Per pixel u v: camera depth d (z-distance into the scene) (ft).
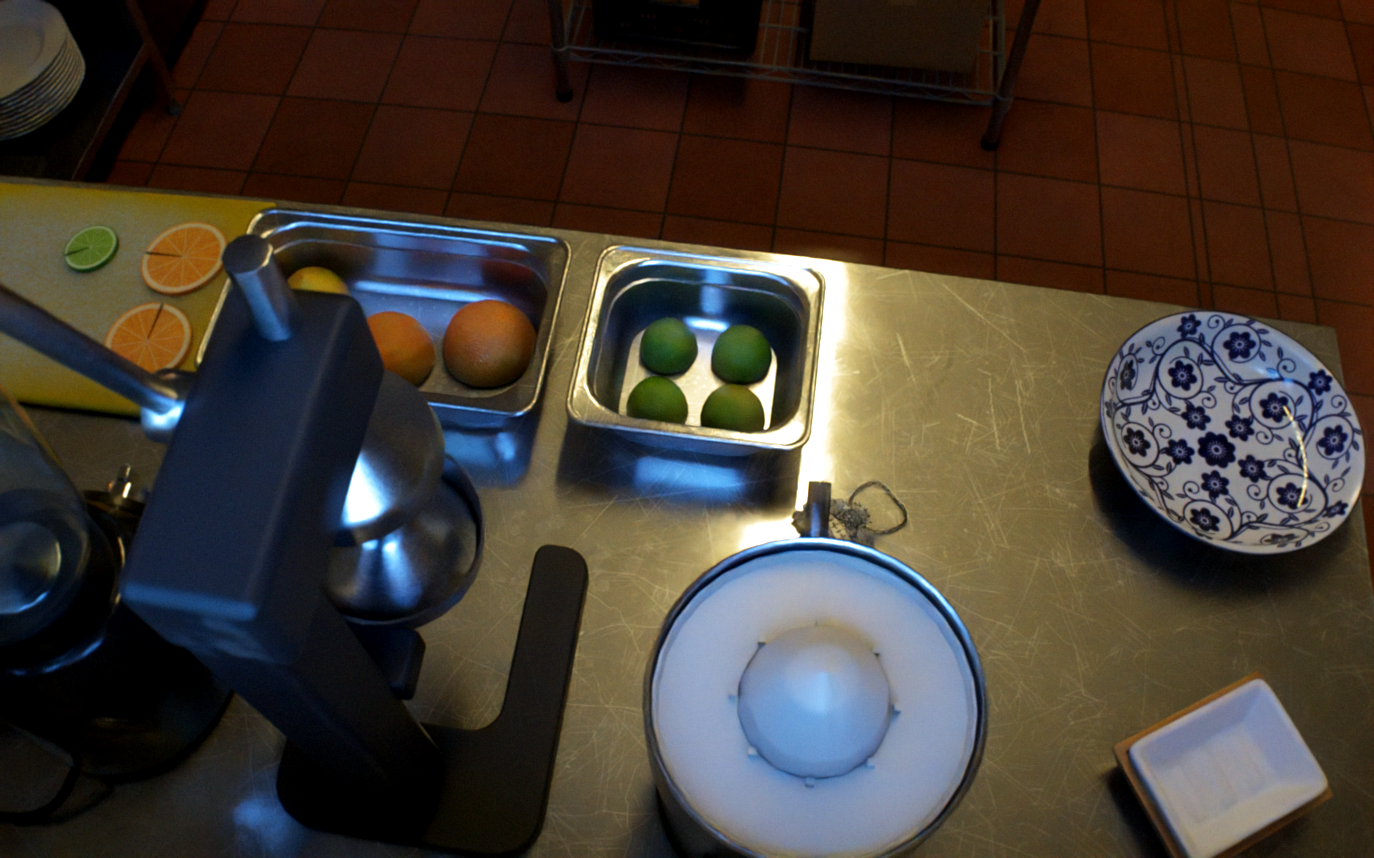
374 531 1.806
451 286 3.166
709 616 2.074
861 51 6.999
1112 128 7.493
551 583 2.719
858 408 3.033
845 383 3.068
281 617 1.426
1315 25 8.065
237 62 7.698
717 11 6.839
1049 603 2.779
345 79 7.614
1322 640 2.734
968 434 3.000
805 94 7.579
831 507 2.857
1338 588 2.800
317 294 1.576
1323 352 3.141
